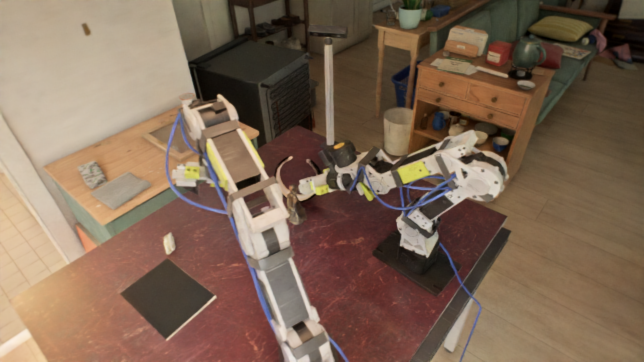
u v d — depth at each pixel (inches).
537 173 102.97
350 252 43.89
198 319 37.99
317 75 153.91
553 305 72.95
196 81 99.79
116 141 63.87
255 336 36.46
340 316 37.79
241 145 27.76
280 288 28.56
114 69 62.05
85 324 37.94
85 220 60.02
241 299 39.58
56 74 56.18
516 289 75.84
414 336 36.01
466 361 65.37
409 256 40.40
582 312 71.69
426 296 39.23
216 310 38.70
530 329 69.42
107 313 38.80
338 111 131.36
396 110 110.91
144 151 61.37
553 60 110.22
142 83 66.47
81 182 55.77
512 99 78.26
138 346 36.04
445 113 103.03
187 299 39.50
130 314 38.64
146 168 57.89
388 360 34.36
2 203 100.05
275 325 28.94
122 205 51.70
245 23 153.93
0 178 108.28
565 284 76.41
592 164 105.28
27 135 56.43
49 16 52.83
